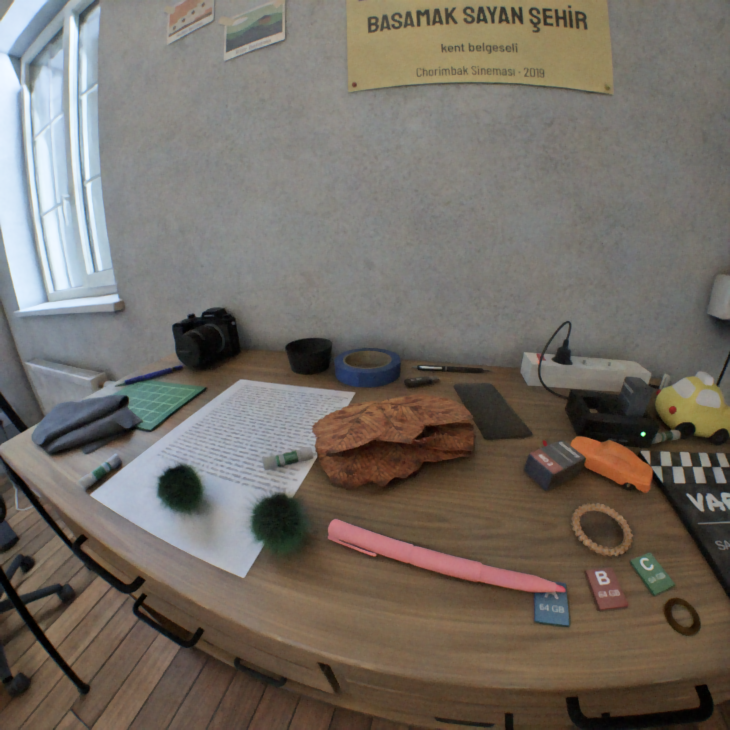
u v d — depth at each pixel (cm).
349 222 50.1
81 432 29.4
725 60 19.9
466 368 49.0
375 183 46.3
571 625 12.5
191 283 63.6
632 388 27.7
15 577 60.1
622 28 24.2
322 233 52.0
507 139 38.1
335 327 58.5
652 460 23.7
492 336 51.3
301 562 18.8
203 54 41.5
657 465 22.9
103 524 19.4
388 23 33.8
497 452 29.7
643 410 27.2
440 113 39.0
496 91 35.3
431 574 17.7
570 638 11.8
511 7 28.0
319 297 57.0
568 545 18.1
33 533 79.7
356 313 56.3
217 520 21.8
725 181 28.0
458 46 33.2
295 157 47.4
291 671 26.1
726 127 24.5
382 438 26.4
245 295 61.0
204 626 27.0
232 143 48.6
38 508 54.8
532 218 42.0
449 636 13.4
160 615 50.1
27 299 101.9
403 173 44.6
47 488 21.7
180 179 54.1
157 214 58.9
